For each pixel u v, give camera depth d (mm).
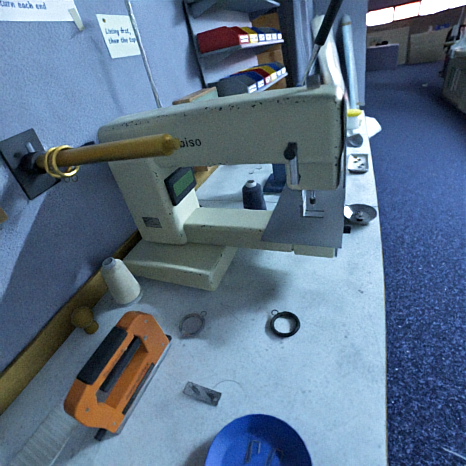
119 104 662
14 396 442
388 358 1165
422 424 921
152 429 368
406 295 1415
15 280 463
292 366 409
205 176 1063
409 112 4040
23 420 409
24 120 452
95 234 636
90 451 354
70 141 548
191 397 400
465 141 2801
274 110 368
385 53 7942
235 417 363
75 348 522
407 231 1829
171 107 491
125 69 663
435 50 8104
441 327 1209
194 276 567
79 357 501
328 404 349
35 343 480
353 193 776
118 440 361
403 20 8253
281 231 511
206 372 432
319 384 375
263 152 416
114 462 337
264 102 373
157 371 449
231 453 321
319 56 3719
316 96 341
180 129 447
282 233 505
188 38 904
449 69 3925
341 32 4228
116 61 632
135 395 399
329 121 347
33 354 476
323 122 351
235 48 880
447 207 1935
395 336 1242
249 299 543
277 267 600
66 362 496
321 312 479
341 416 331
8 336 452
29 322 490
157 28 751
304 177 425
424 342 1175
